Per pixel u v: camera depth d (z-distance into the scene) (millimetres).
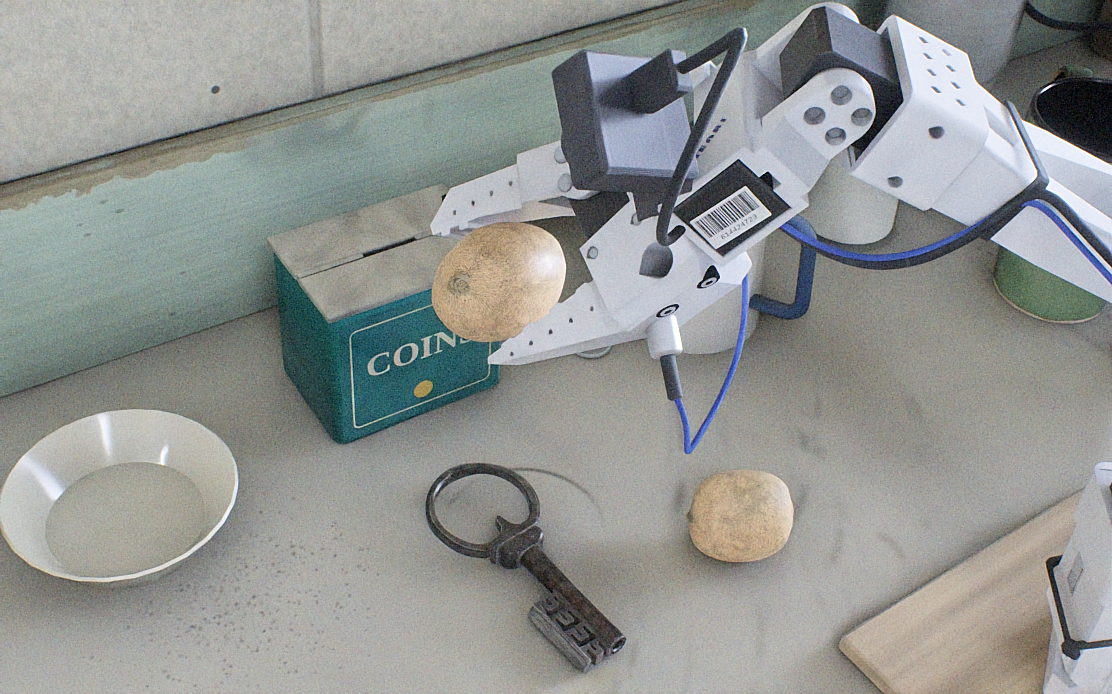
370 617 647
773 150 421
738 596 668
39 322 724
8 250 689
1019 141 454
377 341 694
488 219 517
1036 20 957
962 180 434
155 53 687
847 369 794
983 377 796
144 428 705
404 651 634
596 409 759
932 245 448
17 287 704
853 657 639
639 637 647
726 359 795
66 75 669
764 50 457
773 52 455
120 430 703
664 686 628
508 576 669
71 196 690
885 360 802
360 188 789
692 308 472
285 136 739
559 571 658
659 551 686
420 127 786
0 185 679
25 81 659
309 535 682
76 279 720
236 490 669
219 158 725
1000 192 436
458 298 495
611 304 464
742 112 433
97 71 676
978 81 886
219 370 765
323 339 686
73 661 620
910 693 620
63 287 719
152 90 699
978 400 781
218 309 784
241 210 752
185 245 746
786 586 674
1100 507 563
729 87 451
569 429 746
